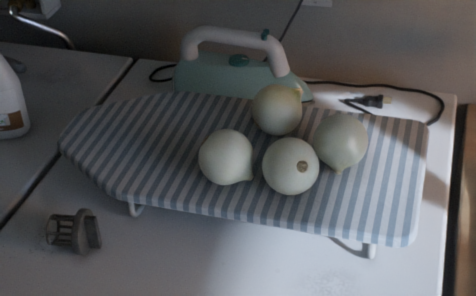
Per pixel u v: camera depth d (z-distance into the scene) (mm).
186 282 1043
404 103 1399
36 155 1310
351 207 1040
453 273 1266
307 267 1057
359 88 1450
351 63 1553
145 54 1697
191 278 1049
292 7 1517
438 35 1461
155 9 1618
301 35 1549
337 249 1085
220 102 1279
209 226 1137
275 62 1363
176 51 1666
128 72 1543
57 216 1101
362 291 1016
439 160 1250
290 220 1025
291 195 1066
